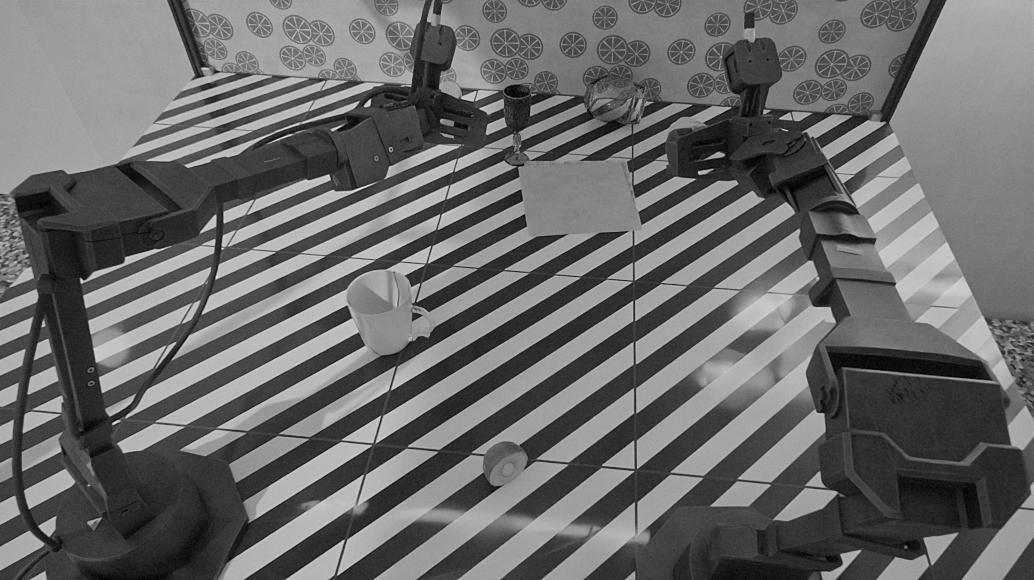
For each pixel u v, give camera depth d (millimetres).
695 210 1196
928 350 416
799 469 850
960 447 375
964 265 1861
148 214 533
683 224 1170
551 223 1162
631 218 1175
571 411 903
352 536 781
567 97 1449
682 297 1050
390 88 763
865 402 386
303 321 1003
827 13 1273
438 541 778
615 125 1378
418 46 719
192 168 609
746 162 664
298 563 758
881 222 1183
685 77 1394
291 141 672
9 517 789
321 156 665
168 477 738
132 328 988
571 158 1297
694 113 1414
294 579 746
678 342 988
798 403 918
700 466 850
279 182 645
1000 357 979
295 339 979
